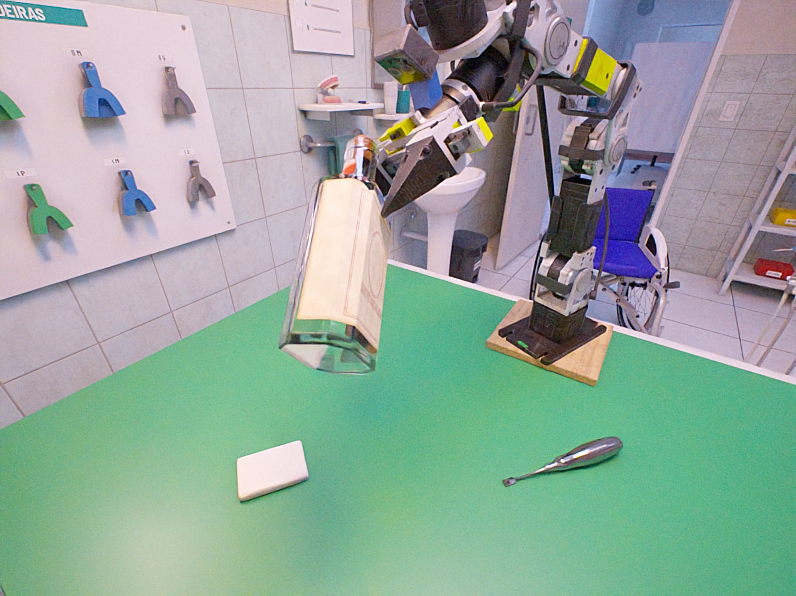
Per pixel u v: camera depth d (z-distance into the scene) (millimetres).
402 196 323
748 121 2374
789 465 551
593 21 5112
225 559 430
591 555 441
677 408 645
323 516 475
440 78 1996
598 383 695
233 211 1237
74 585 406
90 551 435
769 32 2179
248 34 1106
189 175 1071
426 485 513
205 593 402
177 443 565
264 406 632
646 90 3457
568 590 410
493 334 794
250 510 480
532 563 432
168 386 668
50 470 523
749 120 2369
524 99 2272
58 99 803
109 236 955
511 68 377
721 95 2392
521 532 462
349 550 441
